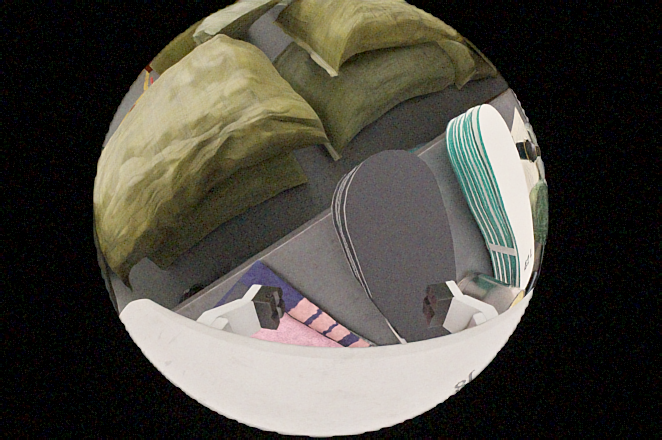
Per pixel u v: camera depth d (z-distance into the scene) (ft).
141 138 1.013
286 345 0.176
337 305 0.681
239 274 0.653
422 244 0.492
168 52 1.821
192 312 0.643
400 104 3.166
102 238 0.855
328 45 1.651
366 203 0.477
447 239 0.497
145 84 2.683
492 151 0.464
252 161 1.552
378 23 1.300
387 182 0.479
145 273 2.926
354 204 0.475
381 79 2.209
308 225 0.703
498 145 0.467
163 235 1.503
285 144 1.467
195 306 0.644
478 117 0.460
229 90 1.098
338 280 0.678
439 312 0.260
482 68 2.380
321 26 1.557
